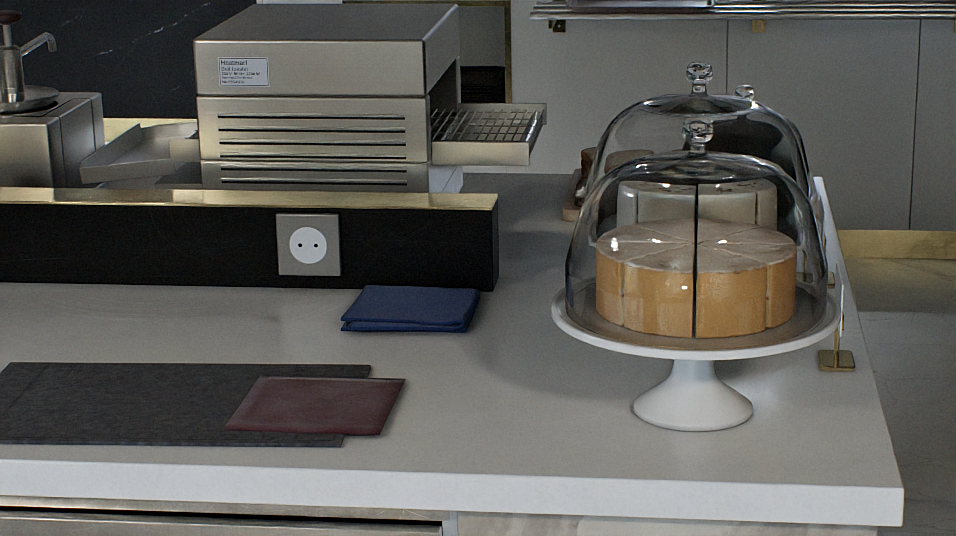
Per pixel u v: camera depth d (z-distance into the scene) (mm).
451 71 2670
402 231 2271
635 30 5422
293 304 2245
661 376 1967
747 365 1996
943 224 5477
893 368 4592
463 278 2279
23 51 2589
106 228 2319
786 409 1864
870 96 5392
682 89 5457
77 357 2064
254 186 2436
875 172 5457
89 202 2310
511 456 1754
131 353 2074
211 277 2321
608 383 1948
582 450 1766
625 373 1978
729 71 5423
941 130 5395
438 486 1720
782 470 1709
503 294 2270
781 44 5380
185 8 7222
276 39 2375
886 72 5366
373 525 1779
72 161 2551
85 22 7291
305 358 2046
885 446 1762
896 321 4960
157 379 1975
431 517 1776
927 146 5415
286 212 2283
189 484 1753
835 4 5215
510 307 2217
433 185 2448
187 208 2298
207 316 2204
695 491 1689
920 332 4865
